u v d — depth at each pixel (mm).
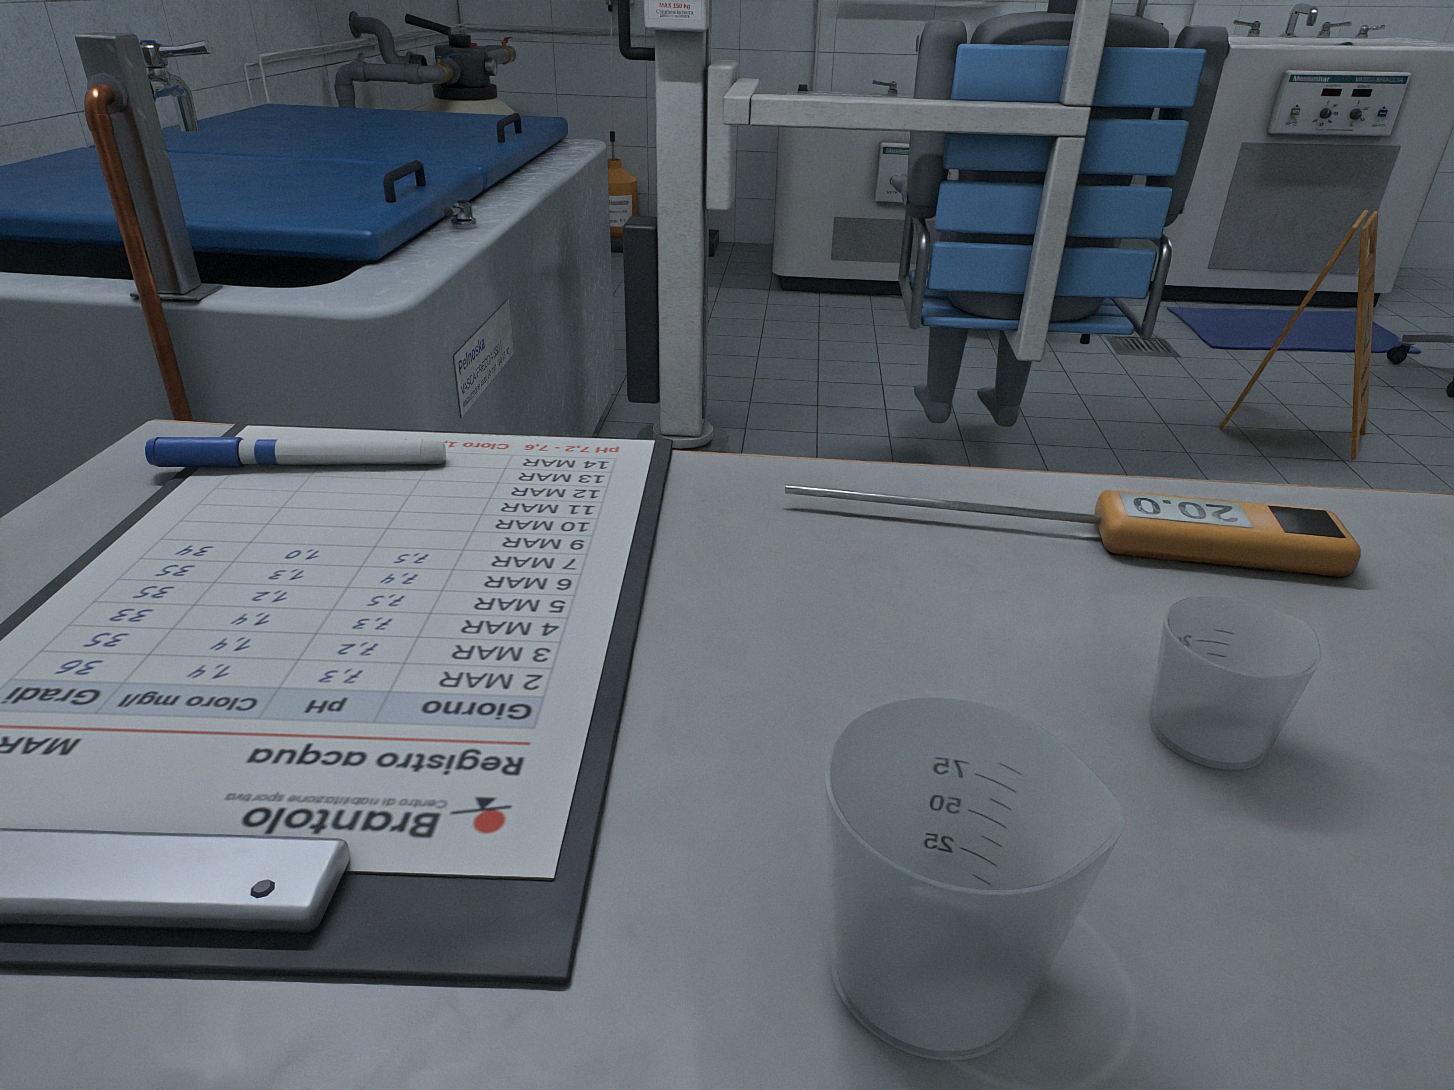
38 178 1676
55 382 1370
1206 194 3736
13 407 1395
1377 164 3642
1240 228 3784
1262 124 3608
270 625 364
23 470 1445
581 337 2359
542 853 274
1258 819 298
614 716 326
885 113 1804
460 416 1545
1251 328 3659
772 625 379
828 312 3745
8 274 1371
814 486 481
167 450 463
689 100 2042
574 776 300
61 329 1330
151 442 464
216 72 2590
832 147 3663
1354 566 413
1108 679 355
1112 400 3034
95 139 1169
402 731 316
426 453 476
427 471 476
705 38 2004
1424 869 284
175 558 402
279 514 436
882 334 3534
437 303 1420
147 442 464
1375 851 289
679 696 340
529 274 1883
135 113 1194
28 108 1991
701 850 282
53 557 408
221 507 440
